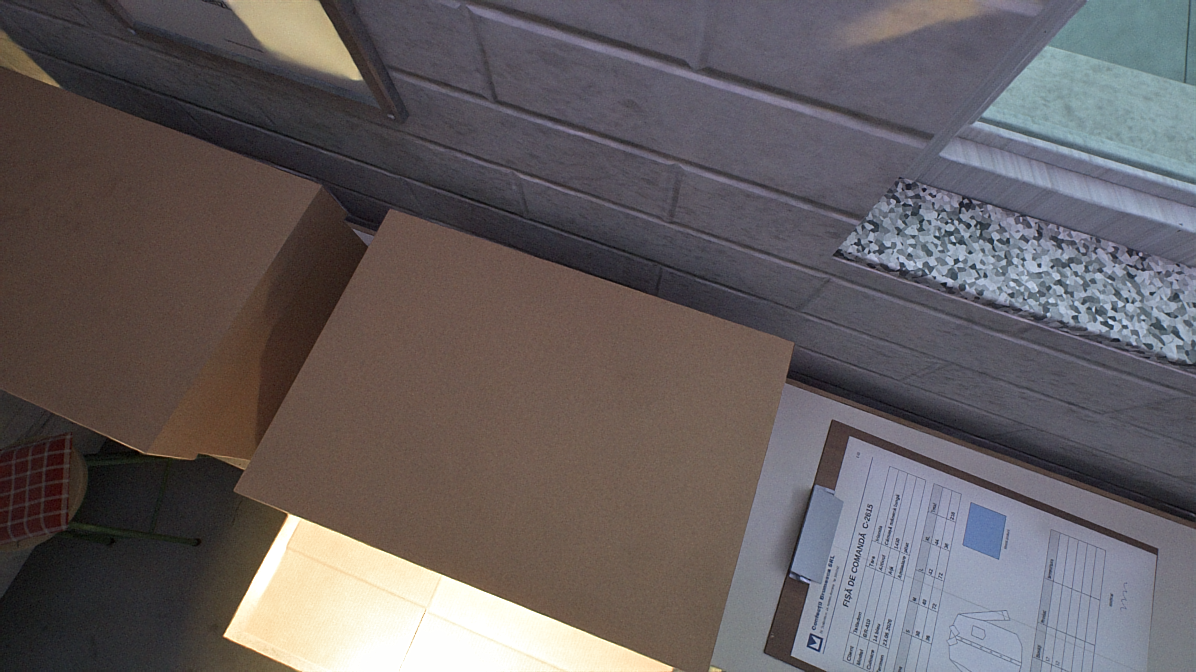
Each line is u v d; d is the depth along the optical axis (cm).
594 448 40.5
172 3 37.9
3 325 43.3
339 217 51.1
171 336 43.1
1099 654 48.6
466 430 40.9
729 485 39.8
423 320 43.6
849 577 50.4
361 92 39.6
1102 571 50.7
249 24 36.9
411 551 38.3
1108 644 48.8
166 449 41.8
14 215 46.3
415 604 129.7
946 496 52.7
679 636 36.7
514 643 127.2
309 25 34.6
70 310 43.7
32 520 156.6
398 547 38.3
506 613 129.2
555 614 37.1
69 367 42.2
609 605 37.3
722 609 37.2
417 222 46.3
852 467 53.5
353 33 33.1
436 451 40.4
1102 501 53.1
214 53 41.2
